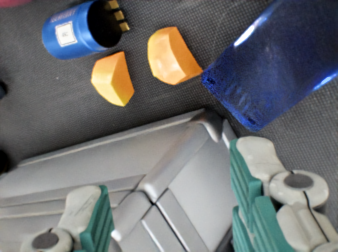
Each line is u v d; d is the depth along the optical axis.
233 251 0.297
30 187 0.410
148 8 0.315
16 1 0.352
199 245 0.282
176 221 0.273
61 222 0.143
